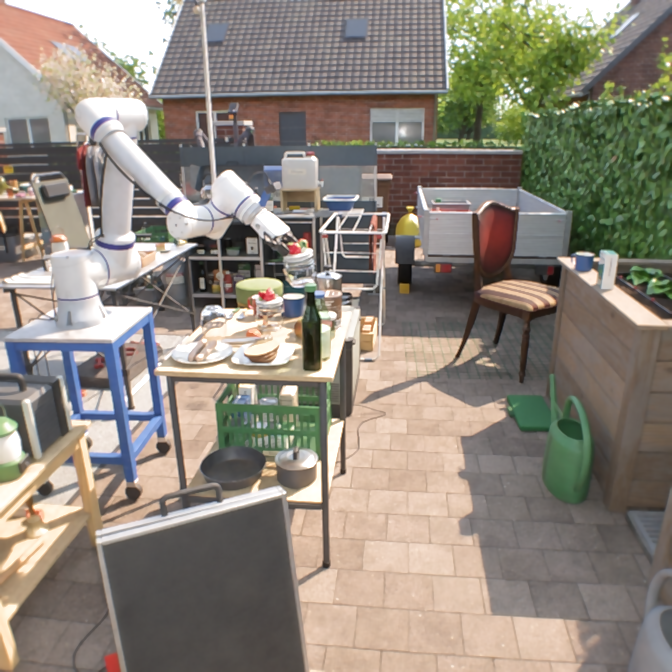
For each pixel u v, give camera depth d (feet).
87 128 6.382
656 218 12.409
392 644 5.508
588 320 8.576
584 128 17.032
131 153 6.279
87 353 12.938
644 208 13.092
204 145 19.472
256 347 5.977
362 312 15.754
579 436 8.074
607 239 15.471
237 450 7.057
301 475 6.424
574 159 18.607
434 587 6.214
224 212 6.351
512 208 12.030
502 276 19.545
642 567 6.427
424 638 5.571
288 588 4.235
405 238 17.624
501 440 9.191
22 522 6.466
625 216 13.861
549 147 21.548
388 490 7.936
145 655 3.810
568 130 19.331
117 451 8.940
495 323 14.780
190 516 3.879
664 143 12.087
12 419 5.496
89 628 5.681
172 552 3.849
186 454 8.861
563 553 6.683
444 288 18.091
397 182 26.509
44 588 6.190
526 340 10.898
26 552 5.860
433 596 6.093
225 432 7.363
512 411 9.964
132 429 9.591
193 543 3.907
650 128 12.588
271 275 16.857
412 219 24.173
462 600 6.031
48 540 6.178
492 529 7.123
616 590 6.107
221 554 3.997
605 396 7.771
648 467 7.175
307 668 4.310
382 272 13.001
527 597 6.051
